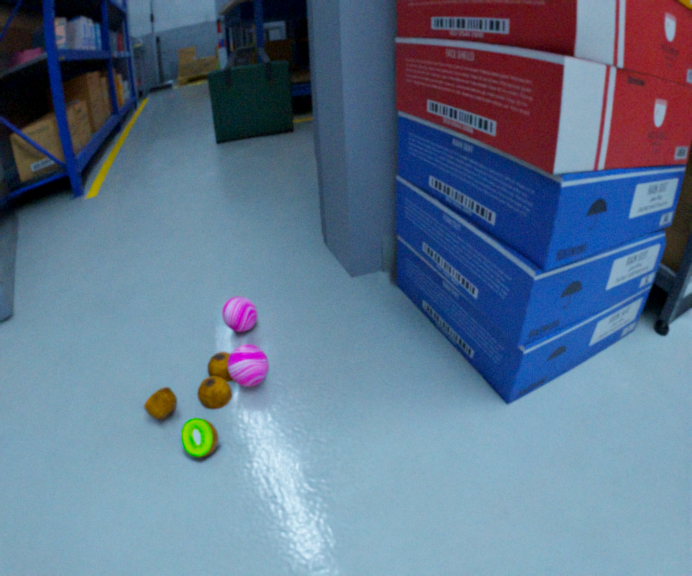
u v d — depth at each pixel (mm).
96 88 2100
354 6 591
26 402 597
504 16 381
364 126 729
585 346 638
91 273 971
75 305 853
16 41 1463
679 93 417
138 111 3633
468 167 548
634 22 325
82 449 531
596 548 397
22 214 1462
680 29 357
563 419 576
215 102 1815
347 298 846
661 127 437
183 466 527
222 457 545
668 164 484
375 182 803
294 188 1349
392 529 457
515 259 499
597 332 633
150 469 518
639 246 556
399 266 837
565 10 305
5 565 329
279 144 1830
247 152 1758
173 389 649
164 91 5155
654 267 618
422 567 412
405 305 822
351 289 870
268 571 409
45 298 882
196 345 739
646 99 398
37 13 1714
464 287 629
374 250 890
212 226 1146
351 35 621
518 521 450
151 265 985
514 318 530
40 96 1995
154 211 1277
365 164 773
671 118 437
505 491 489
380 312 806
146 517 453
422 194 672
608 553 387
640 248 561
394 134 762
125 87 3459
